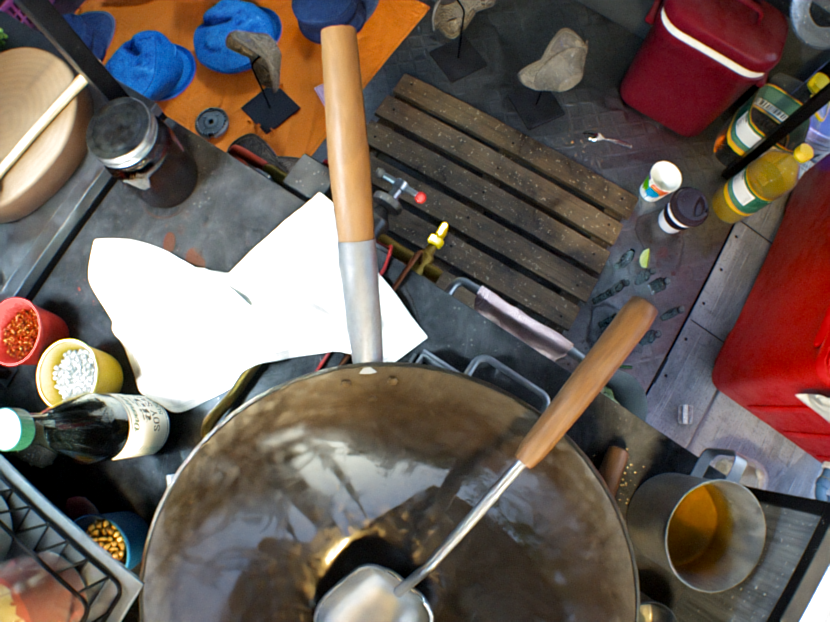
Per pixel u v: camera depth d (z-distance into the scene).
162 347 0.583
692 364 1.186
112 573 0.381
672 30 0.999
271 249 0.598
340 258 0.396
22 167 0.543
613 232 1.207
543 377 0.581
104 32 1.321
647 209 1.250
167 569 0.400
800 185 1.174
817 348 0.765
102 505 0.553
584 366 0.383
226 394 0.560
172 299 0.580
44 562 0.332
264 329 0.577
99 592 0.373
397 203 0.659
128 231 0.608
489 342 0.587
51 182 0.563
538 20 1.340
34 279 0.581
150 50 1.214
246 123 1.279
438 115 1.263
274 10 1.339
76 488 0.556
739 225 1.246
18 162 0.545
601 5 1.320
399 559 0.483
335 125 0.366
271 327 0.565
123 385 0.577
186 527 0.412
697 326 1.201
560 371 0.582
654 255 1.230
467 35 1.329
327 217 0.606
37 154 0.546
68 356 0.532
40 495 0.391
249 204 0.614
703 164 1.273
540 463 0.429
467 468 0.462
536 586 0.444
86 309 0.591
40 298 0.593
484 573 0.467
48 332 0.536
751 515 0.470
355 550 0.482
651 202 1.253
